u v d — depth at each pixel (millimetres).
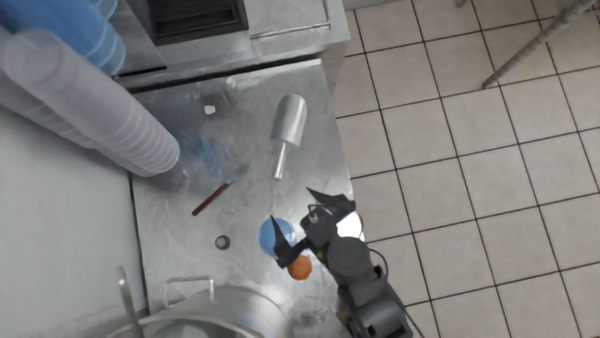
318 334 1038
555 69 2121
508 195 1988
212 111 1049
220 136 1134
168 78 1127
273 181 1112
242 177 1112
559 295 1901
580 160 2027
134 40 951
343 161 1125
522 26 2164
